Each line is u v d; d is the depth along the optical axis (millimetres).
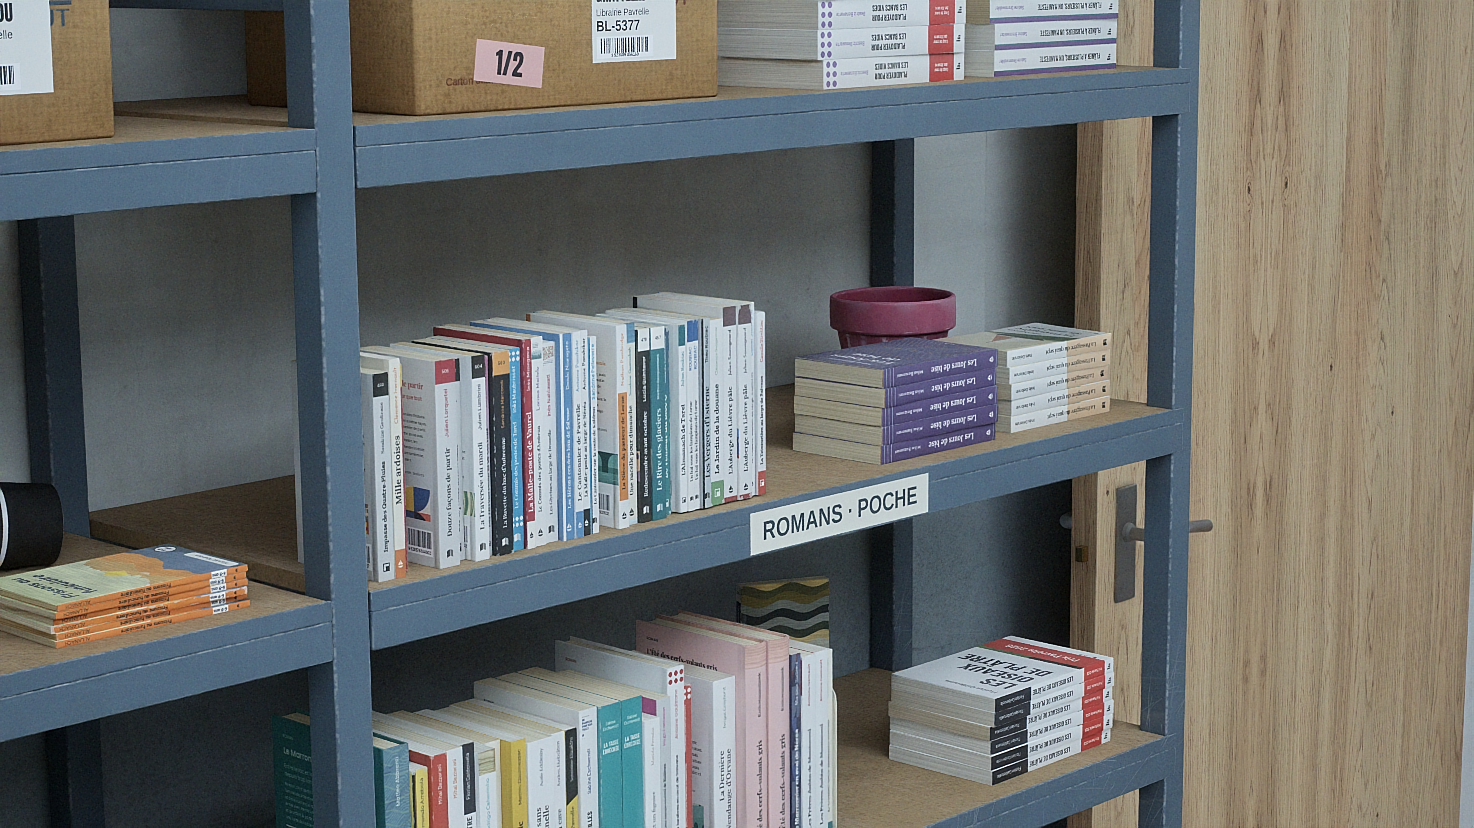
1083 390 2951
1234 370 3594
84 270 2482
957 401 2772
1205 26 3446
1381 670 4008
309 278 2126
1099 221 3321
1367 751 4004
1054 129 3525
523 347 2307
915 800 2846
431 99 2234
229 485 2630
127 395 2532
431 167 2182
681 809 2528
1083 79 2805
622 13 2369
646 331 2414
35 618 2035
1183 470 3027
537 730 2405
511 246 2861
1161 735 3069
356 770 2200
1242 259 3577
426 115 2236
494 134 2227
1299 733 3840
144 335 2538
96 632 2044
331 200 2114
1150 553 3047
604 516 2426
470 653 2886
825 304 3237
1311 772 3880
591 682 2504
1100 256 3327
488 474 2300
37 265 2403
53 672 1977
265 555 2323
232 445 2627
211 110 2333
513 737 2367
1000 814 2851
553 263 2908
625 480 2413
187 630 2071
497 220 2842
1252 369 3629
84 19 1985
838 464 2703
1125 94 2862
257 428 2647
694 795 2596
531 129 2256
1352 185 3778
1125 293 3375
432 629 2241
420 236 2769
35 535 2252
